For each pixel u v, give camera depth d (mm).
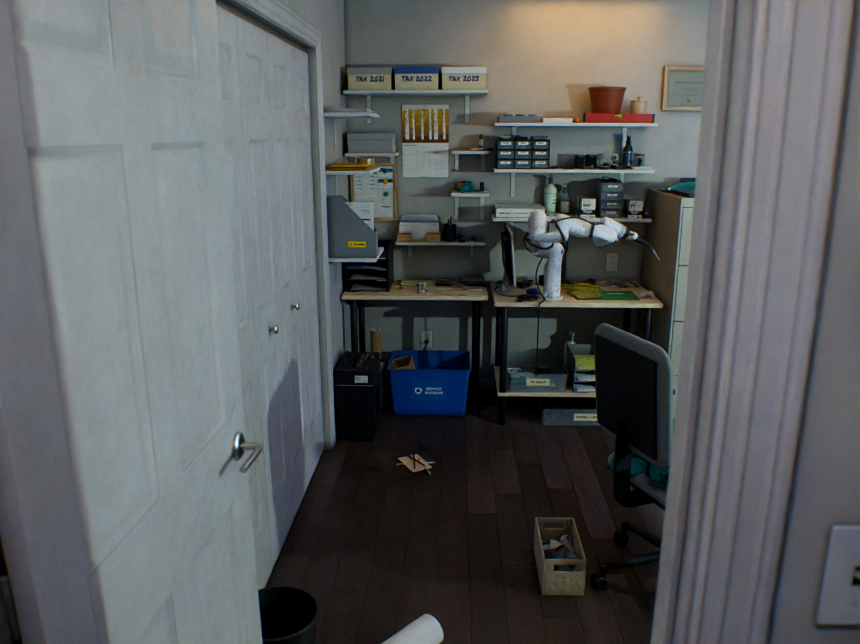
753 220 612
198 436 1412
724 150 632
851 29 576
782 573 708
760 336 635
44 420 893
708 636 721
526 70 4171
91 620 1006
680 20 4065
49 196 899
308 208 3355
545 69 4166
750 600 702
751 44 583
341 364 3922
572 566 2615
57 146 911
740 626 713
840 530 687
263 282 2583
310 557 2828
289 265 2984
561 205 4287
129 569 1120
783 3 566
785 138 592
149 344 1184
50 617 905
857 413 662
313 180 3445
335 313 3950
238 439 1608
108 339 1053
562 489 3373
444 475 3518
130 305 1130
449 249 4462
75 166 962
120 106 1069
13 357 830
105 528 1049
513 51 4147
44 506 894
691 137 4230
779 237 613
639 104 4026
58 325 931
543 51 4140
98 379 1026
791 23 566
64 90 921
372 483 3438
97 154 1021
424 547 2899
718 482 676
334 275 3907
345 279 4159
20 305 842
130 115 1101
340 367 3871
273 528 2737
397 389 4219
